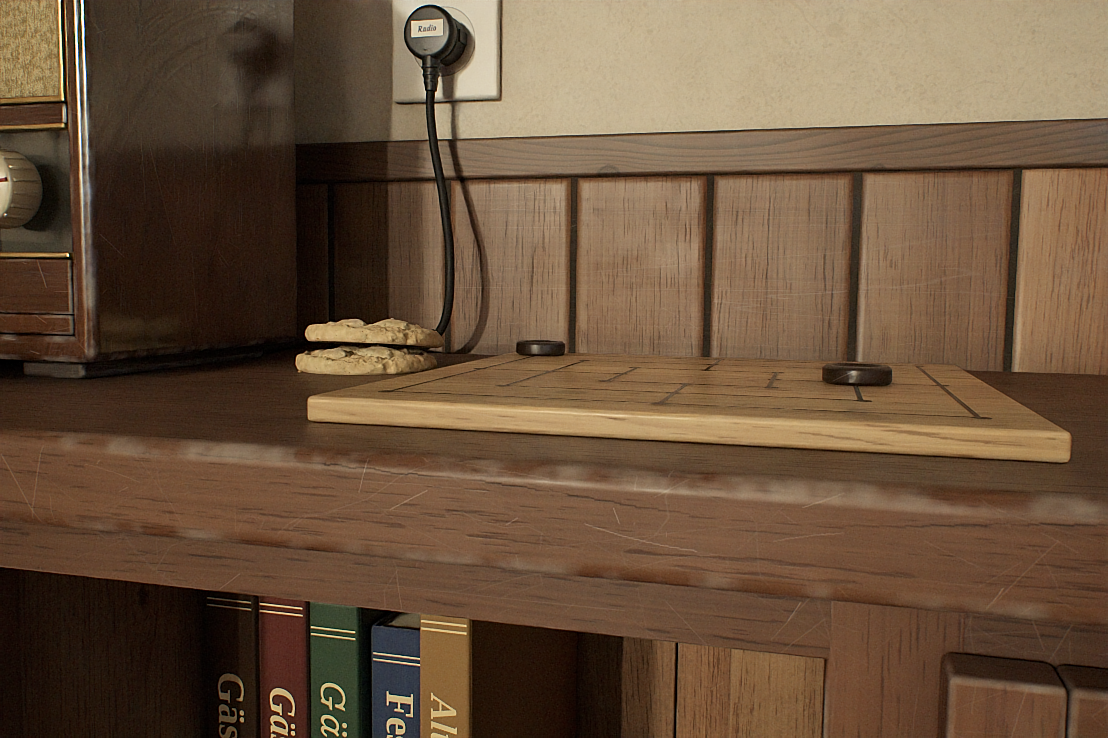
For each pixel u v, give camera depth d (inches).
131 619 18.84
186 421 14.13
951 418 12.48
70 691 17.34
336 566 13.14
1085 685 10.04
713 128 26.33
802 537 10.38
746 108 26.05
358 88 29.08
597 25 26.97
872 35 25.04
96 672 17.96
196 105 21.72
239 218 23.47
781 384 16.55
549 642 24.31
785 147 25.58
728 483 10.62
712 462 11.33
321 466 11.93
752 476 10.66
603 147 26.90
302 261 29.83
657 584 11.93
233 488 12.28
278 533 12.15
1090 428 14.44
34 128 18.90
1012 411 13.26
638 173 26.72
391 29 28.64
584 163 27.09
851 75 25.26
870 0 24.99
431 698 18.94
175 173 21.10
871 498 10.19
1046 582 9.76
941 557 10.01
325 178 29.31
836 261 25.53
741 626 11.69
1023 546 9.79
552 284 27.69
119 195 19.45
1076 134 23.69
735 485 10.59
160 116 20.56
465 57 27.71
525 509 11.22
